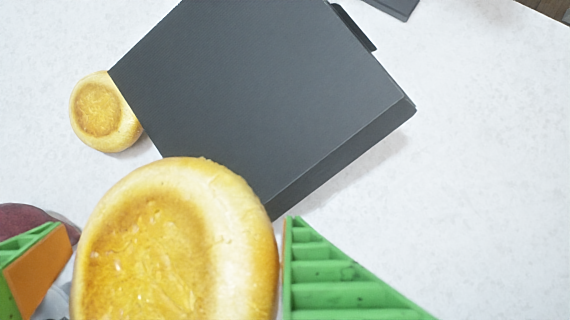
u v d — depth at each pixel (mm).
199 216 106
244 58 255
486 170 325
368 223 326
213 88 260
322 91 240
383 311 75
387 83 229
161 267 109
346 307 85
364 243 323
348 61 236
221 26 261
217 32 262
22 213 304
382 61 351
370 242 323
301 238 109
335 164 261
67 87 375
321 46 241
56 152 364
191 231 107
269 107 249
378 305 84
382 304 84
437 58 347
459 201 322
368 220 326
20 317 102
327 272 92
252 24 255
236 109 255
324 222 329
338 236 326
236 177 117
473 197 322
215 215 105
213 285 100
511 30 345
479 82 339
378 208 327
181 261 106
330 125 237
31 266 105
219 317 98
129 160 356
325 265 91
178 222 109
